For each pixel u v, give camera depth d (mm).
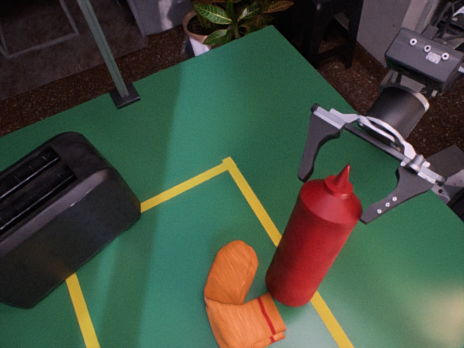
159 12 2038
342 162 754
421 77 374
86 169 572
